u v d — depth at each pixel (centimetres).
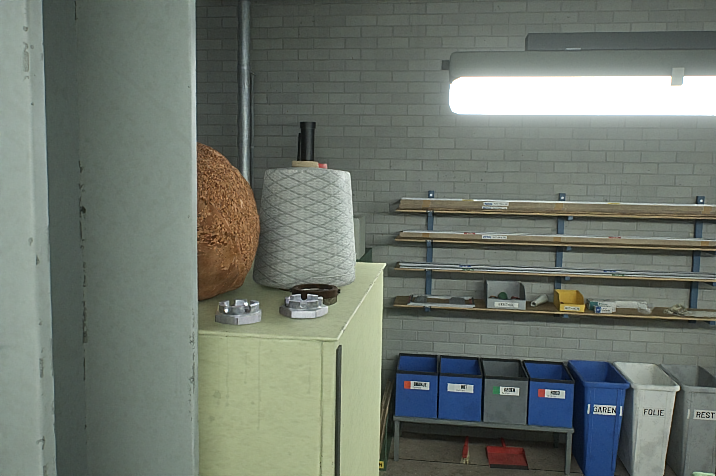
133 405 50.3
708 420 362.4
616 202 394.8
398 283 427.2
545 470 382.8
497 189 412.4
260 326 60.8
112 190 48.8
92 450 51.2
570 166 404.7
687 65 126.1
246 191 69.6
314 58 420.7
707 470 366.9
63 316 47.4
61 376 47.3
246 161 405.0
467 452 393.0
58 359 46.9
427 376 384.7
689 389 359.8
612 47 131.4
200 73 432.4
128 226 48.9
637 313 381.7
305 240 75.4
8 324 30.2
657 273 387.4
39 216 29.8
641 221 401.9
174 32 47.0
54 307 46.2
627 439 380.7
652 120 395.3
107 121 48.3
